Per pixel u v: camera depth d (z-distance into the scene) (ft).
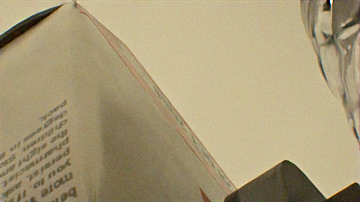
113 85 0.330
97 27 0.374
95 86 0.306
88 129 0.275
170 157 0.344
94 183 0.251
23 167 0.277
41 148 0.280
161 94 0.417
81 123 0.278
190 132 0.425
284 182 0.297
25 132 0.297
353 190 0.296
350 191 0.296
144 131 0.331
